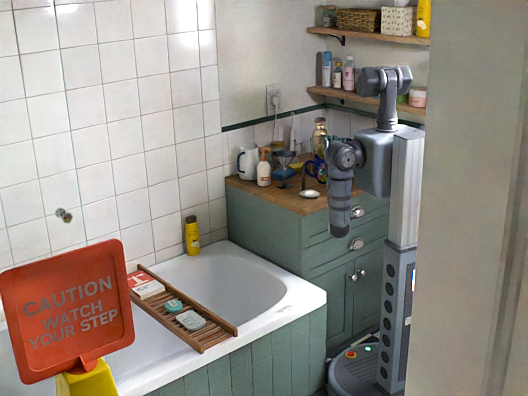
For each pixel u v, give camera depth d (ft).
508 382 2.284
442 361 2.475
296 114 9.966
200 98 8.670
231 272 9.207
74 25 7.190
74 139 7.589
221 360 7.110
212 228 9.454
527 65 1.873
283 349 7.796
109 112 7.806
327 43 9.999
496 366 2.288
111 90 7.741
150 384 6.444
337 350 9.811
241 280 9.139
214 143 9.047
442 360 2.473
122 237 8.436
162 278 8.797
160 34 7.979
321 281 8.796
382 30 8.504
